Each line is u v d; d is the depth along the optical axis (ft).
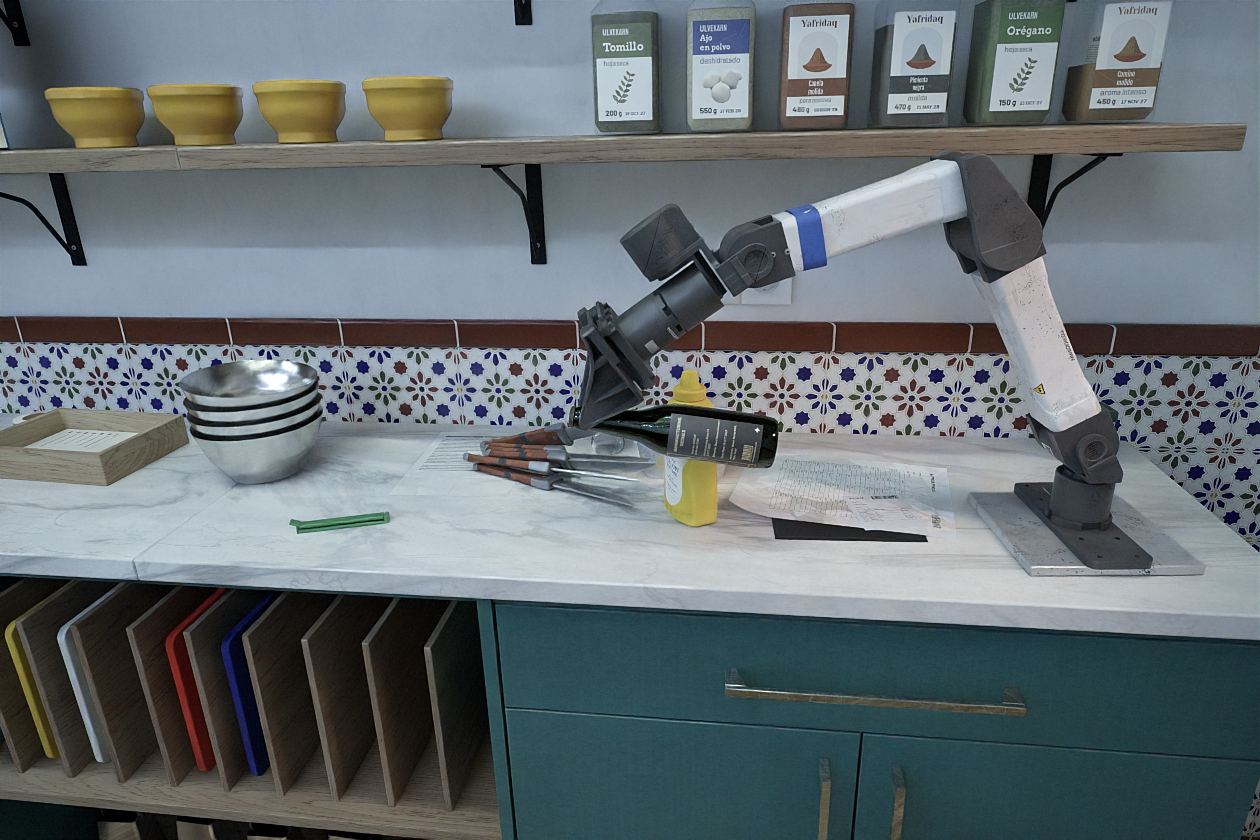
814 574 2.921
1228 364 3.851
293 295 4.379
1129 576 2.858
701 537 3.200
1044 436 3.030
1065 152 2.909
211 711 3.620
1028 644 2.845
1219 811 2.982
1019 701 2.831
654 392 4.278
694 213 3.952
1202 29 3.416
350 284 4.314
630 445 4.124
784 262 2.661
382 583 3.028
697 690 3.098
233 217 4.268
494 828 3.540
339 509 3.512
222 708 3.698
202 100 3.533
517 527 3.316
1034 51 3.088
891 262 3.912
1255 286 3.737
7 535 3.358
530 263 4.146
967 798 3.110
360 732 3.897
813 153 3.019
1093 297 3.847
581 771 3.315
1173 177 3.625
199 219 4.297
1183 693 2.833
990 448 3.975
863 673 2.975
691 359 4.188
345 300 4.349
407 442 4.238
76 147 3.724
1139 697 2.861
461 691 3.713
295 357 4.481
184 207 4.284
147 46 4.015
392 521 3.393
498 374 4.358
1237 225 3.659
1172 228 3.698
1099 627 2.707
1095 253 3.778
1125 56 3.053
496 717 3.274
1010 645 2.855
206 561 3.115
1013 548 2.996
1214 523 3.206
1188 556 2.897
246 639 3.430
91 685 3.642
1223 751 2.892
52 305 4.592
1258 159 3.556
